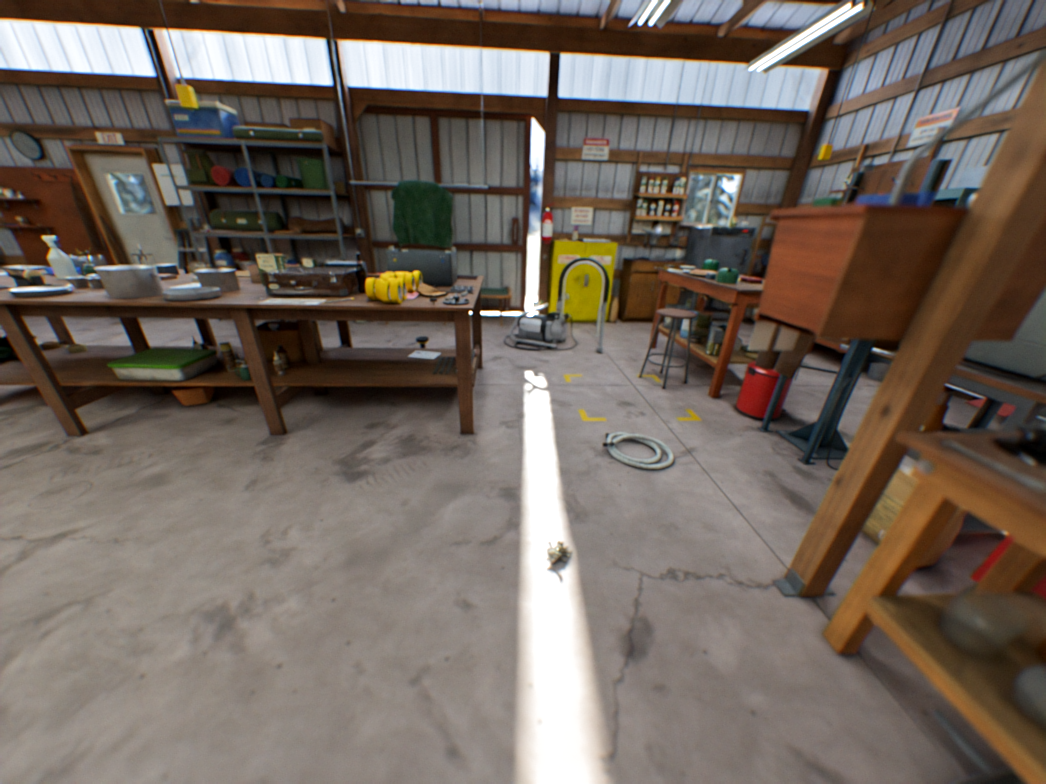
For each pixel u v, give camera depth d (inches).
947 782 35.62
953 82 130.81
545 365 141.58
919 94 142.08
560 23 165.02
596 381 127.96
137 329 100.40
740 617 50.42
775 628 49.14
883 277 36.78
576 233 196.67
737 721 39.63
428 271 100.96
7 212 184.12
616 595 52.95
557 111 174.62
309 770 35.17
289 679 42.11
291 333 104.93
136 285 75.26
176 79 165.57
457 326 80.62
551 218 189.31
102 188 183.01
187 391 99.46
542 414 104.06
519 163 191.75
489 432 94.12
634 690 42.04
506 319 211.09
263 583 53.17
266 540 60.35
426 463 81.10
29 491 69.47
